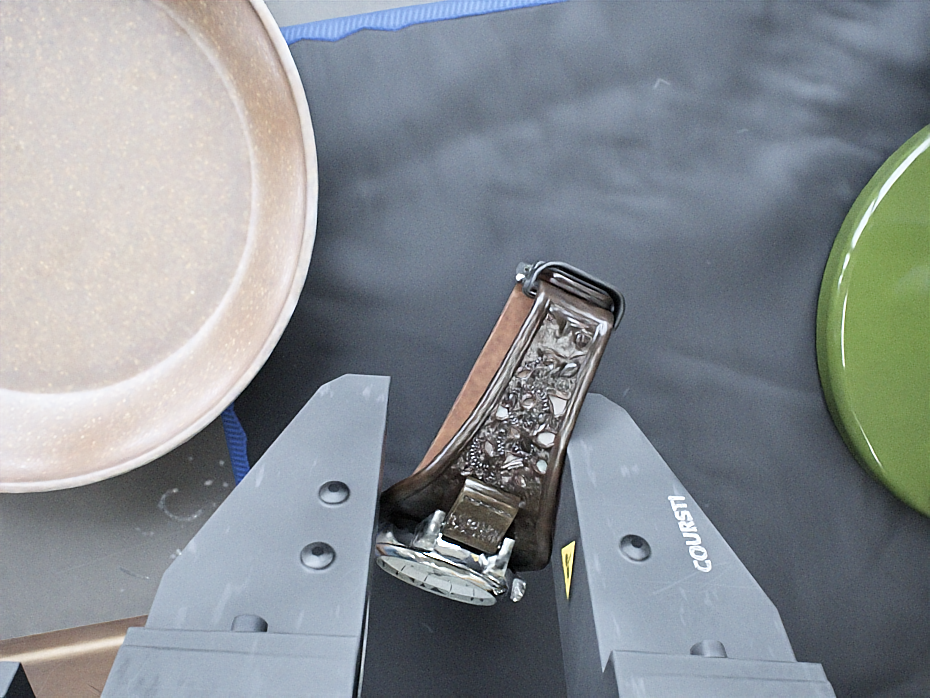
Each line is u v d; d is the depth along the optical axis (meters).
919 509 0.217
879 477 0.215
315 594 0.130
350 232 0.206
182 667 0.110
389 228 0.206
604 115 0.205
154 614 0.124
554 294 0.163
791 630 0.231
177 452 0.212
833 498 0.225
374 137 0.203
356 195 0.205
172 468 0.213
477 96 0.203
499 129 0.204
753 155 0.210
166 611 0.124
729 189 0.210
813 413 0.221
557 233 0.209
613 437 0.170
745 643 0.132
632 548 0.144
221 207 0.198
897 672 0.235
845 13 0.205
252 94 0.189
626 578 0.140
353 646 0.116
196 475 0.214
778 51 0.206
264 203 0.195
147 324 0.201
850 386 0.209
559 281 0.165
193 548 0.135
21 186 0.195
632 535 0.147
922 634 0.234
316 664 0.113
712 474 0.222
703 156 0.209
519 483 0.167
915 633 0.233
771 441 0.221
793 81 0.207
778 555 0.227
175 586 0.128
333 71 0.200
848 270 0.204
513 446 0.165
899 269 0.203
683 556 0.145
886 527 0.228
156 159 0.195
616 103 0.205
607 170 0.208
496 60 0.202
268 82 0.183
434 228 0.207
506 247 0.209
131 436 0.193
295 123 0.179
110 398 0.202
